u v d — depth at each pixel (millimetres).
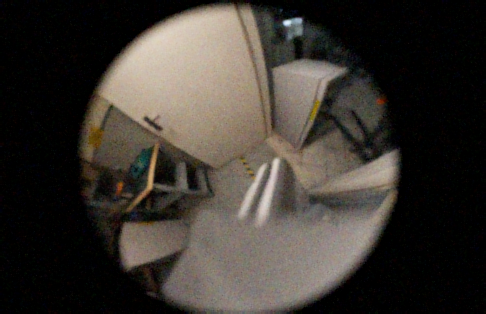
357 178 222
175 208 1141
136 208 600
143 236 523
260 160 1149
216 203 1117
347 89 1009
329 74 297
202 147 857
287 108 710
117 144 446
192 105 506
